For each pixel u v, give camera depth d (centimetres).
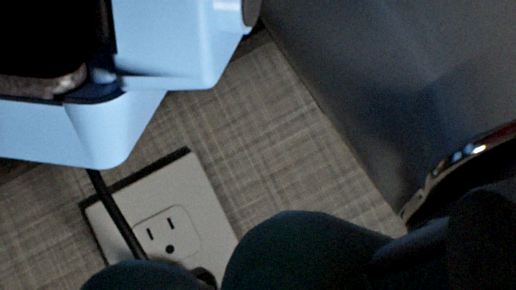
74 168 66.0
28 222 66.2
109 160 28.0
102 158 27.9
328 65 37.5
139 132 28.9
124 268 16.1
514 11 33.1
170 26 24.8
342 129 39.0
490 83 32.9
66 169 66.1
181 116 64.8
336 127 39.7
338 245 13.2
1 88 27.5
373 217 61.2
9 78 27.3
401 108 35.1
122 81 26.0
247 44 62.5
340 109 38.2
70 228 65.5
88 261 65.0
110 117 27.1
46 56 29.6
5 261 66.2
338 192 61.9
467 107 32.9
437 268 11.6
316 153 62.5
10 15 31.6
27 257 65.9
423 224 37.3
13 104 27.5
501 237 10.2
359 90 36.6
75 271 65.1
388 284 12.6
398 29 34.4
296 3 37.5
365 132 37.3
